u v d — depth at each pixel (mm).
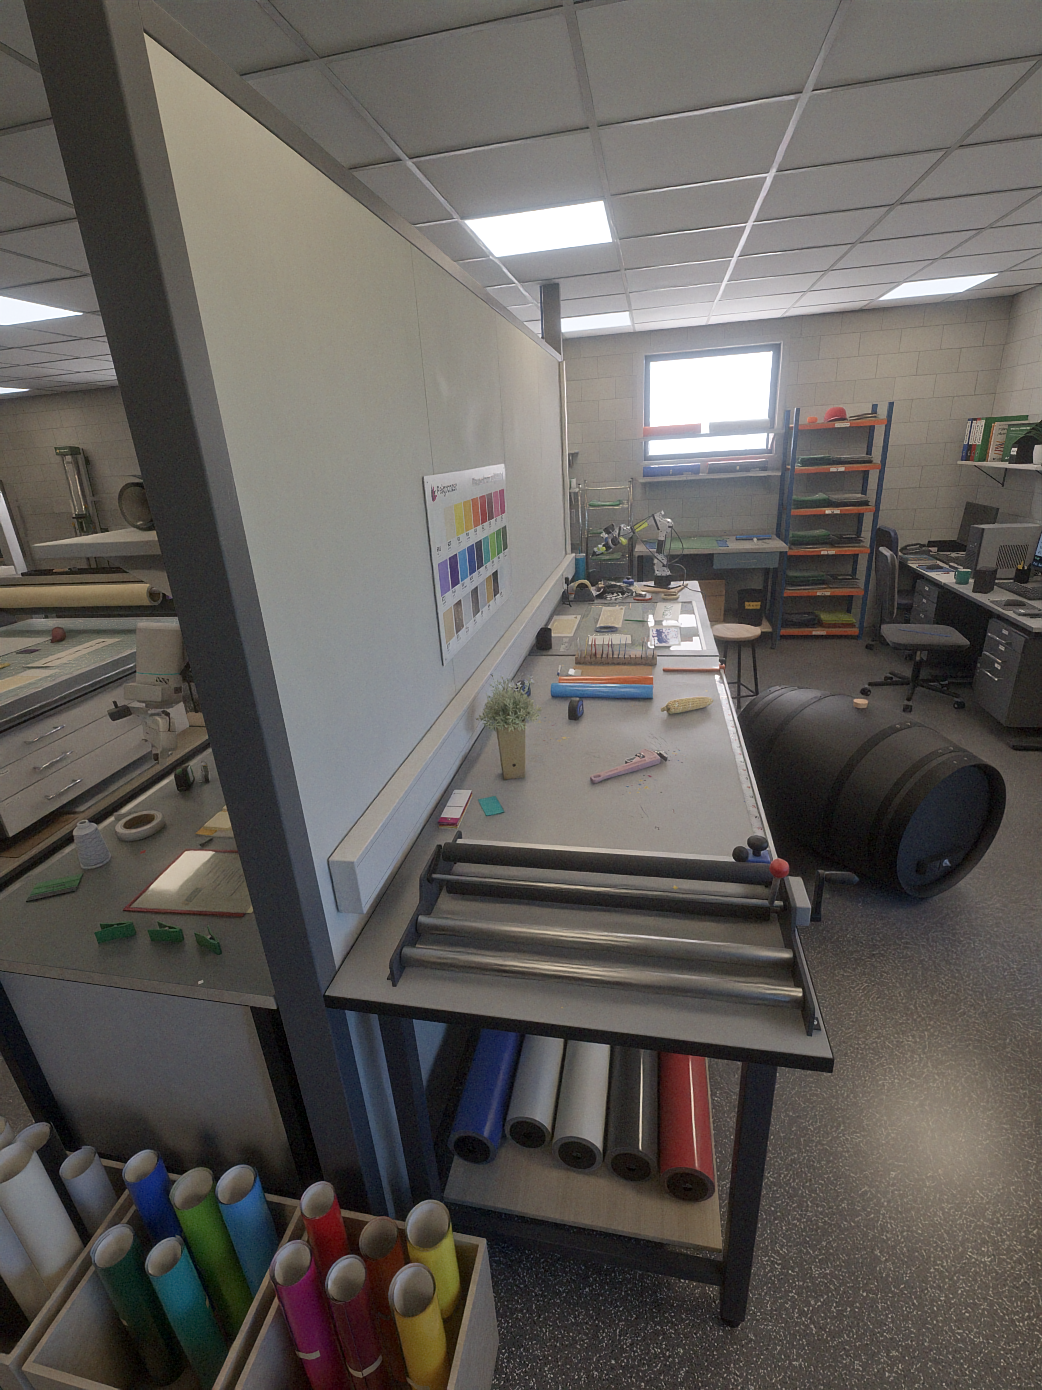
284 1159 1486
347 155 1989
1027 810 3098
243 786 1005
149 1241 1368
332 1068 1217
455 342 1847
